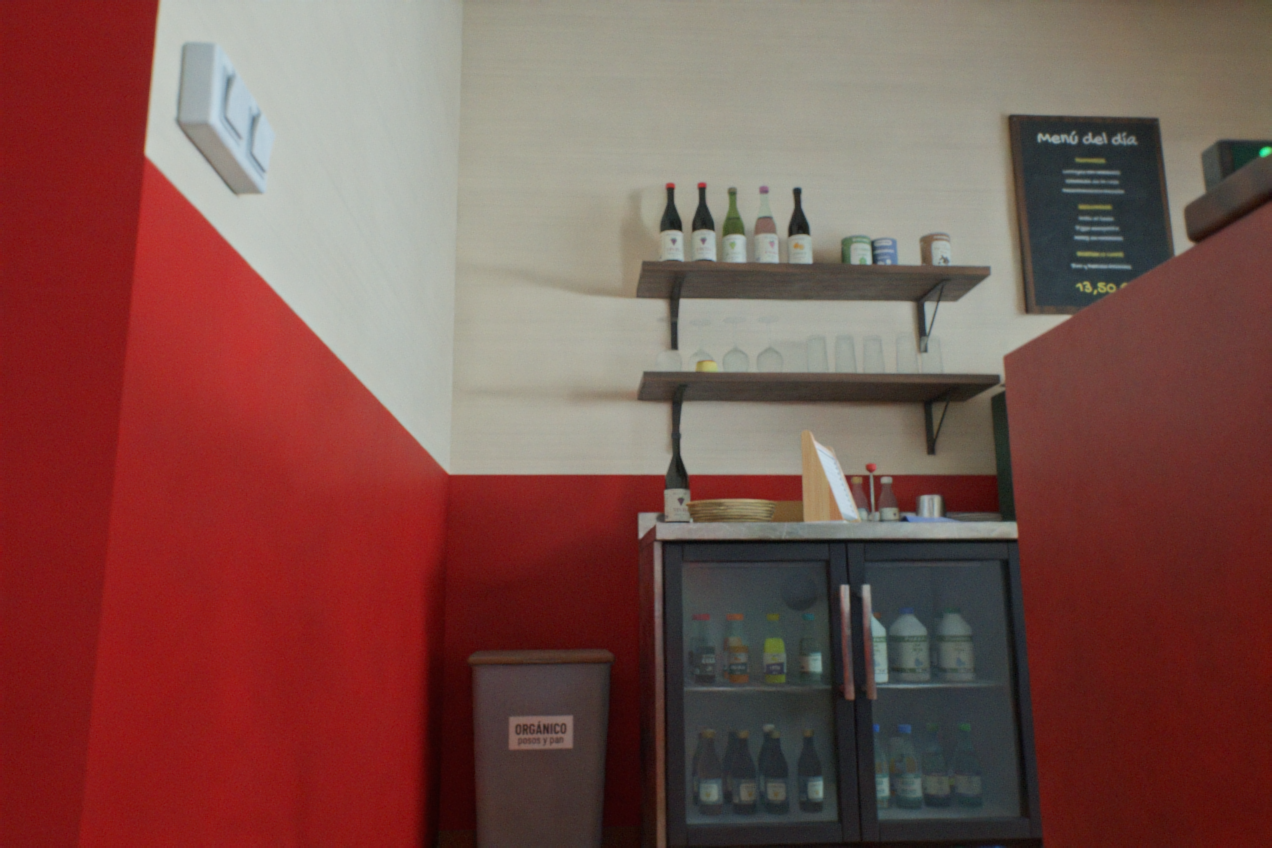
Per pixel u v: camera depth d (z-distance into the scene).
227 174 0.983
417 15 2.223
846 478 2.903
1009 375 1.256
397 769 2.007
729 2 3.185
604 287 2.969
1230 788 0.832
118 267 0.797
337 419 1.485
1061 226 3.079
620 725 2.724
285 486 1.218
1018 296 3.053
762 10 3.188
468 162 3.018
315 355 1.357
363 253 1.663
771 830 2.149
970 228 3.087
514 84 3.079
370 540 1.730
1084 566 1.070
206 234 0.953
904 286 2.869
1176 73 3.244
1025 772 2.213
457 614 2.753
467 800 2.659
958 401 2.954
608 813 2.677
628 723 2.726
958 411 2.967
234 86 0.911
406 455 2.100
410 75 2.131
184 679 0.903
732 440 2.903
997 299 3.046
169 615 0.869
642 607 2.638
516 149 3.037
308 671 1.328
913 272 2.760
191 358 0.917
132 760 0.797
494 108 3.058
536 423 2.874
